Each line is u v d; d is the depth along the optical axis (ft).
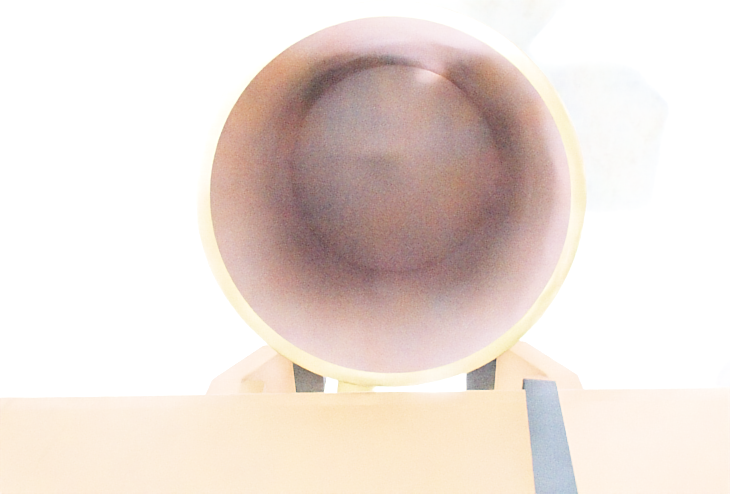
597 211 0.790
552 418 0.413
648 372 0.837
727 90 0.755
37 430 0.425
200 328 0.832
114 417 0.435
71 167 0.787
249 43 0.751
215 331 0.833
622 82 0.755
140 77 0.762
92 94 0.767
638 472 0.384
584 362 0.835
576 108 0.762
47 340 0.839
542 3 0.736
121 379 0.850
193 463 0.397
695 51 0.746
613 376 0.839
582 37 0.744
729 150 0.771
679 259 0.802
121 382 0.851
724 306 0.815
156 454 0.404
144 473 0.390
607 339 0.827
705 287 0.809
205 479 0.385
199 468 0.393
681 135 0.767
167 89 0.764
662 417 0.426
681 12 0.736
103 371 0.848
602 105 0.761
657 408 0.434
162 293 0.822
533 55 0.749
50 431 0.424
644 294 0.813
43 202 0.798
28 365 0.848
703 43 0.743
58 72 0.762
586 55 0.748
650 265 0.804
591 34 0.743
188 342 0.837
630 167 0.777
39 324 0.834
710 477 0.380
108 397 0.459
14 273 0.819
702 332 0.823
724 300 0.813
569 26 0.742
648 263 0.804
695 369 0.835
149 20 0.747
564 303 0.817
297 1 0.740
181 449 0.408
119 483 0.384
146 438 0.417
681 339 0.826
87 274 0.818
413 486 0.378
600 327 0.824
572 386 0.497
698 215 0.789
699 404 0.437
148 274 0.817
